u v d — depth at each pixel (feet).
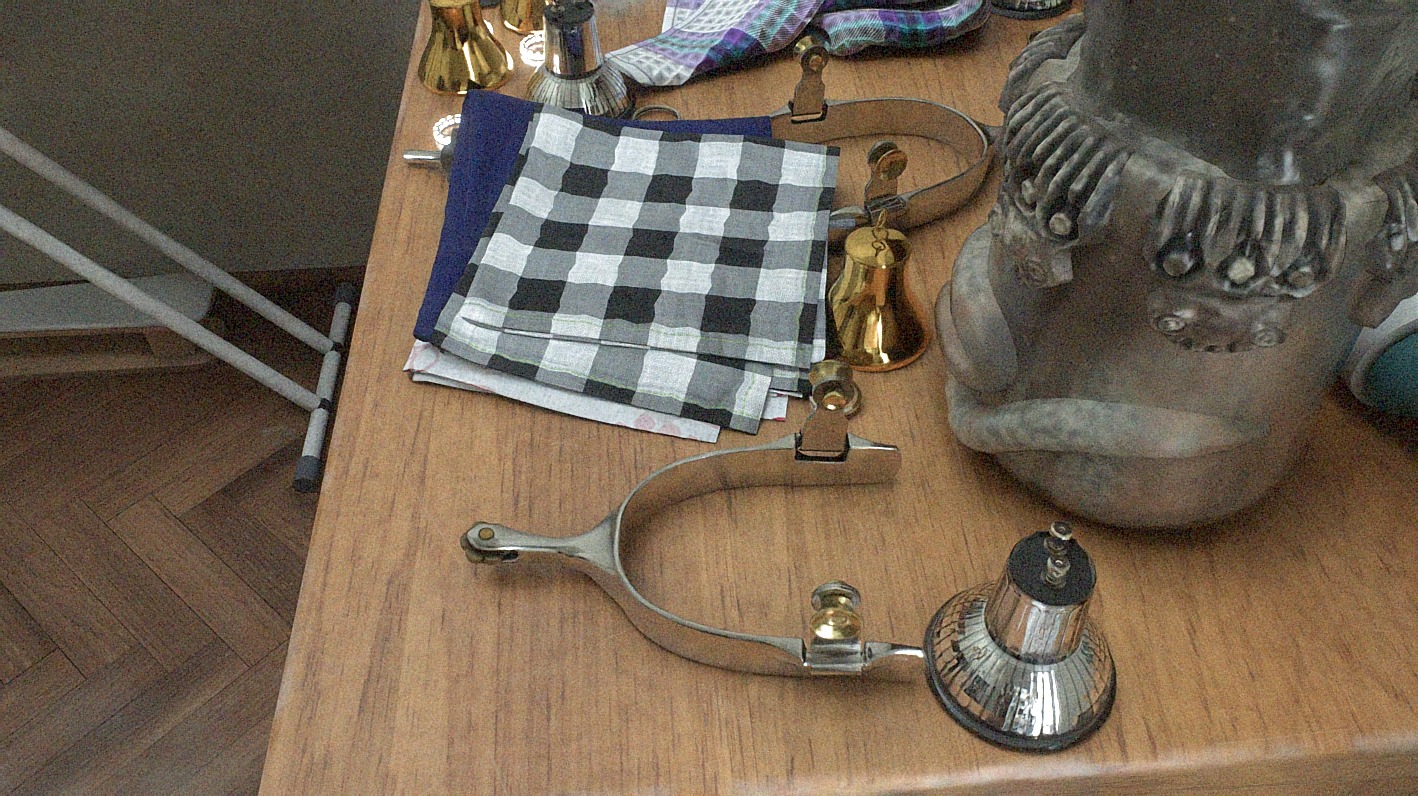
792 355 1.465
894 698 1.168
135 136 5.445
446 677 1.186
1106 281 1.067
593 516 1.333
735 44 1.984
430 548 1.302
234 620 4.694
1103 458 1.198
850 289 1.469
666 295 1.520
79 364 5.680
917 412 1.447
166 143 5.485
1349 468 1.381
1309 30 0.876
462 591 1.261
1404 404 1.366
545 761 1.122
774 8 2.006
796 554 1.294
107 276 4.780
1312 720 1.150
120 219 5.027
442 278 1.549
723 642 1.149
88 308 5.527
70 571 4.868
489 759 1.123
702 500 1.349
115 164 5.545
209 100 5.341
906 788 1.115
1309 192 0.959
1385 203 0.967
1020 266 1.135
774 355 1.464
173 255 5.183
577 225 1.627
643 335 1.477
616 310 1.502
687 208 1.653
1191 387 1.103
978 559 1.289
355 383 1.486
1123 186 1.003
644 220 1.634
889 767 1.117
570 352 1.470
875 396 1.467
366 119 5.475
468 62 1.951
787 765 1.118
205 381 5.661
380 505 1.345
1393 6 0.880
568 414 1.447
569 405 1.442
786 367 1.470
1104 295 1.077
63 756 4.282
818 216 1.622
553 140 1.704
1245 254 0.970
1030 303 1.164
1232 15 0.910
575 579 1.271
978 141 1.779
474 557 1.229
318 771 1.115
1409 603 1.246
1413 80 1.057
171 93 5.301
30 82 5.209
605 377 1.452
